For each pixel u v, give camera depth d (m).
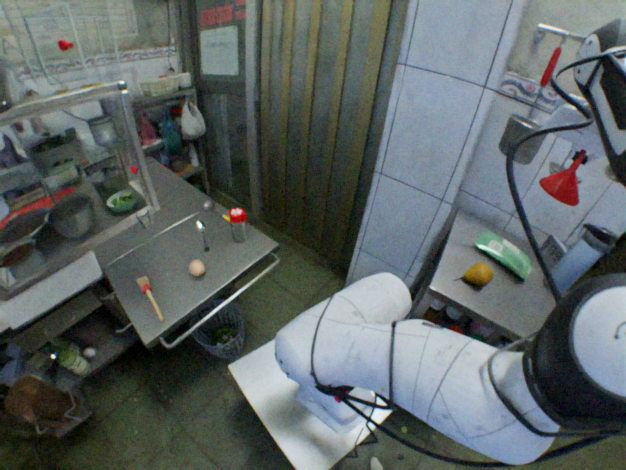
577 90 0.469
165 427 0.768
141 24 1.117
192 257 0.674
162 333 0.490
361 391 0.513
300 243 1.719
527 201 0.732
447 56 0.543
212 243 0.727
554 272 0.565
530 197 0.718
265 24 0.966
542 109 0.559
